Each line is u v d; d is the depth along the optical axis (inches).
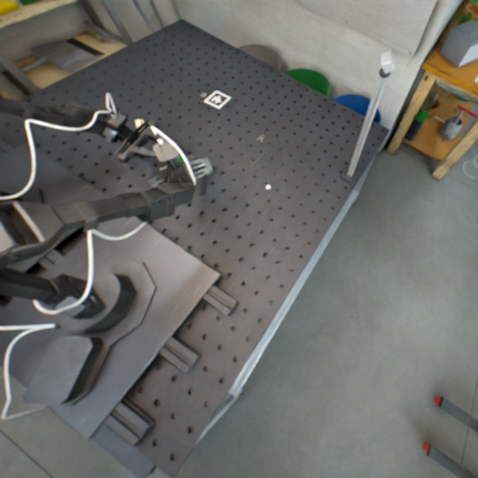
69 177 34.09
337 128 48.18
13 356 24.82
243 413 49.86
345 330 59.62
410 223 76.06
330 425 51.01
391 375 56.73
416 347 60.22
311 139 45.91
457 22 70.92
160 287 29.57
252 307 31.57
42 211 17.61
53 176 33.82
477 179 88.59
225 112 45.83
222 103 46.73
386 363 57.69
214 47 53.85
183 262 31.23
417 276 68.56
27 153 34.78
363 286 65.10
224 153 41.66
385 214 76.22
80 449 44.31
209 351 28.79
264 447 48.01
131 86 45.36
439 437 52.78
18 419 44.87
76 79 44.22
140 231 32.19
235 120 45.31
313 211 39.25
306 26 65.76
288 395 52.26
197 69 50.29
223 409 37.68
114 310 25.72
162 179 29.12
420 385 56.67
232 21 76.97
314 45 68.71
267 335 50.08
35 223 16.82
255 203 38.28
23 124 38.61
